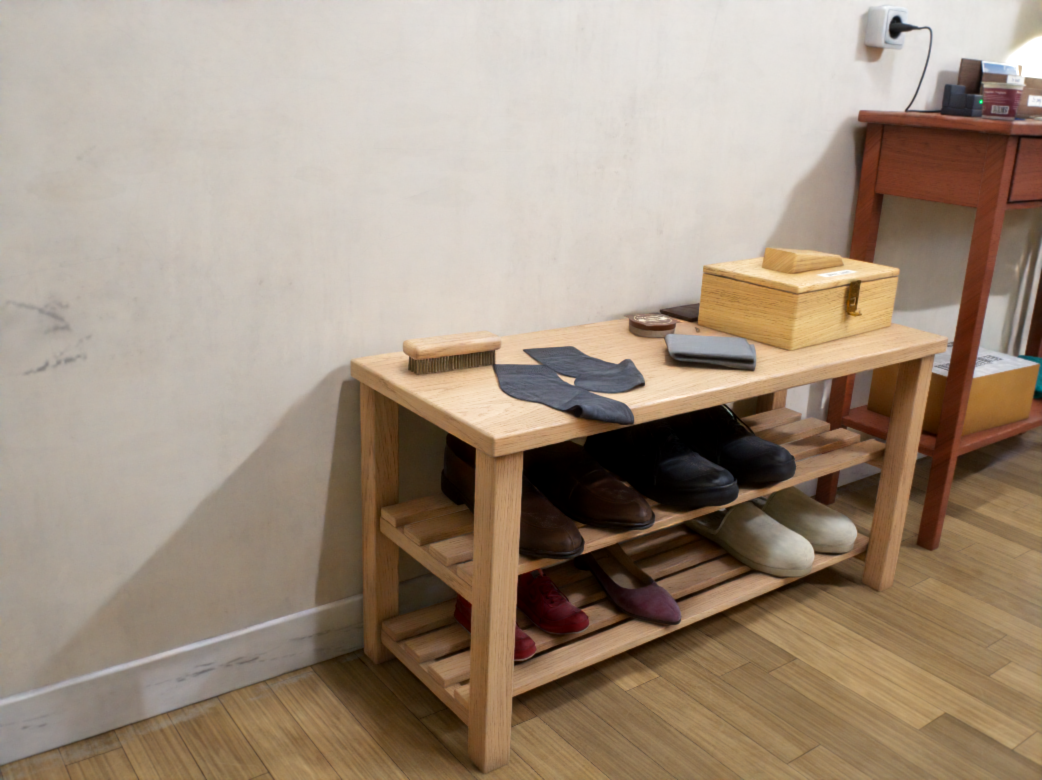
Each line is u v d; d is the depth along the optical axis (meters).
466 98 1.313
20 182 1.018
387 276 1.318
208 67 1.101
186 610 1.277
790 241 1.806
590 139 1.459
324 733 1.268
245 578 1.318
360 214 1.268
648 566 1.588
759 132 1.674
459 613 1.395
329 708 1.318
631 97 1.483
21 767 1.172
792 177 1.759
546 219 1.452
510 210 1.409
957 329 1.728
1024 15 2.075
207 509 1.256
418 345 1.228
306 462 1.324
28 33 0.982
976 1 1.953
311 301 1.262
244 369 1.232
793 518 1.680
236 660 1.331
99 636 1.214
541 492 1.391
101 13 1.018
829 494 2.021
